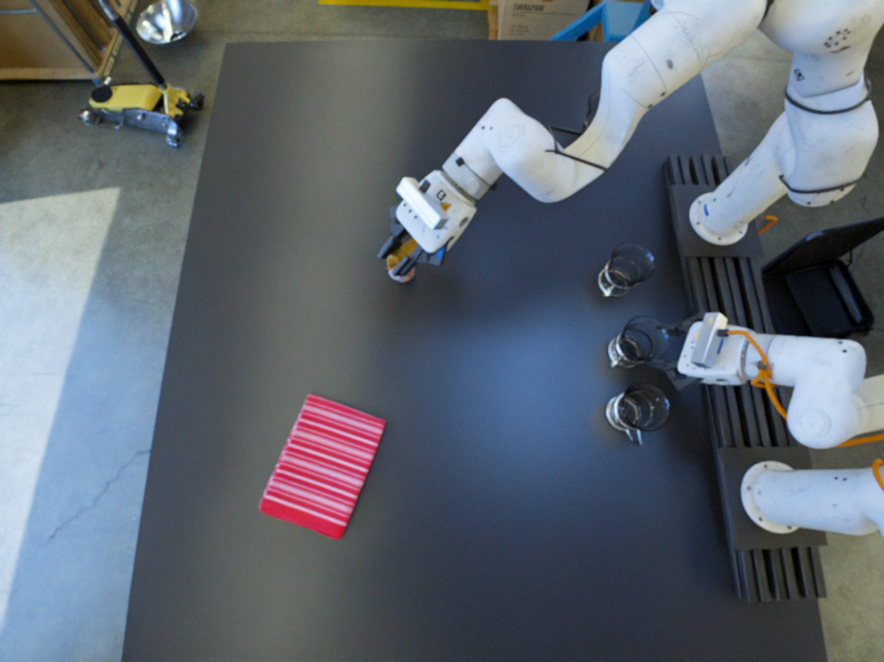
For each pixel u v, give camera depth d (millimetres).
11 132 2079
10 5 1813
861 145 572
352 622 779
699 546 818
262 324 940
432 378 909
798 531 783
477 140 635
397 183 1043
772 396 650
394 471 855
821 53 497
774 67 2226
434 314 949
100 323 1795
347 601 789
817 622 779
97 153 2040
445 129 1089
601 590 796
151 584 793
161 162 2025
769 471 795
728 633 775
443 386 904
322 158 1063
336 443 859
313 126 1090
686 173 1011
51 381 1723
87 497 1598
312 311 949
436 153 1068
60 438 1659
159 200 1965
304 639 770
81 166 2019
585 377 911
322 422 871
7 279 1850
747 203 836
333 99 1115
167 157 2033
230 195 1032
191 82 2165
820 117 579
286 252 989
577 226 1013
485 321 945
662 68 487
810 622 779
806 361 607
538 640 772
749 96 2166
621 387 906
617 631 777
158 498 837
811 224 1955
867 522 591
